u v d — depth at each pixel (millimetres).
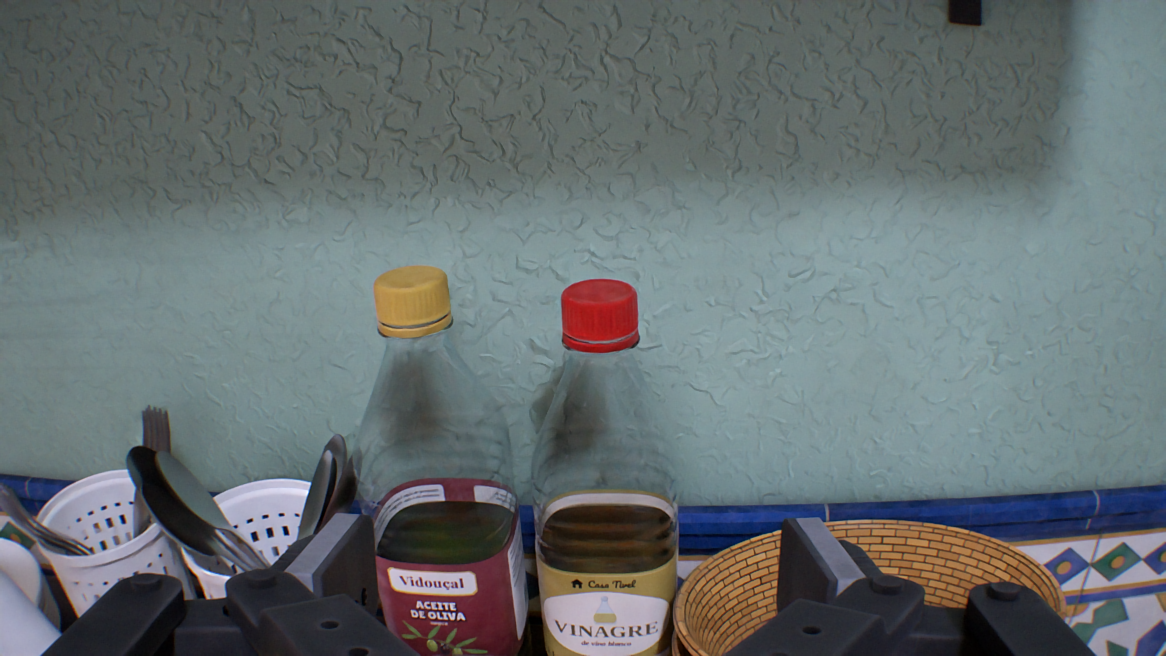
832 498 551
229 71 458
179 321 531
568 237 489
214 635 122
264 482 528
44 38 452
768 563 494
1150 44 406
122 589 120
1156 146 432
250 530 531
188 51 454
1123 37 407
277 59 454
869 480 543
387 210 490
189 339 536
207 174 487
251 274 513
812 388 518
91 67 460
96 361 550
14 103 471
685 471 549
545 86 453
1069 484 535
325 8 441
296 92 462
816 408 524
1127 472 528
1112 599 580
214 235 503
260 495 528
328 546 150
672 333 510
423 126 467
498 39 444
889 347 503
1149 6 396
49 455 592
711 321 505
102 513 540
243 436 565
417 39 446
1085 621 590
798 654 98
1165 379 496
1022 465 531
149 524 555
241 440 567
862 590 128
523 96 457
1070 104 429
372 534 173
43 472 601
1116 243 461
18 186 497
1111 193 448
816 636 102
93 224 505
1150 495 523
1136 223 454
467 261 500
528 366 526
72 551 478
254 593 124
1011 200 457
